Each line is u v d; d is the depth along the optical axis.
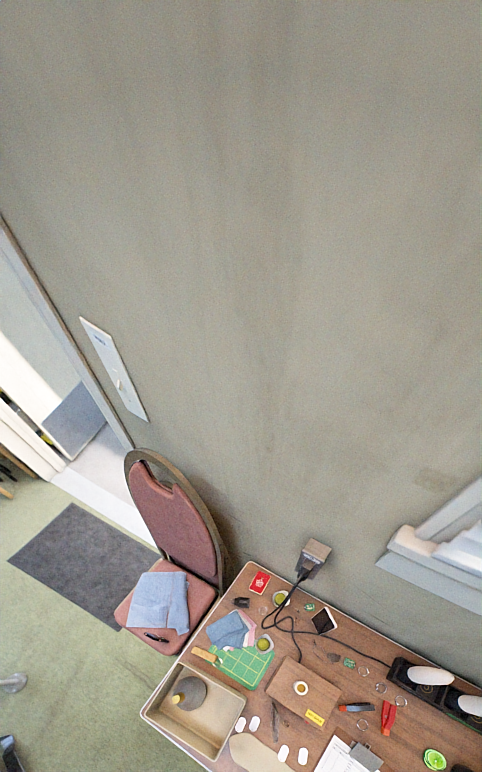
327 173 0.198
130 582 1.647
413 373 0.237
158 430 0.524
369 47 0.173
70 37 0.241
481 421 0.240
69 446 1.898
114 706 1.416
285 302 0.249
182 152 0.233
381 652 0.742
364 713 0.692
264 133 0.205
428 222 0.189
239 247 0.244
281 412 0.330
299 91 0.190
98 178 0.281
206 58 0.205
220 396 0.366
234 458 0.456
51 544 1.740
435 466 0.285
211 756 0.599
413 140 0.178
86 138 0.269
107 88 0.242
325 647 0.749
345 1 0.172
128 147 0.253
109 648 1.518
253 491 0.507
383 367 0.243
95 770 1.325
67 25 0.238
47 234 0.355
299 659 0.711
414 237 0.194
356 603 0.683
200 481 0.596
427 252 0.195
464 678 0.723
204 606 0.896
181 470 0.605
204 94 0.212
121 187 0.273
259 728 0.683
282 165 0.207
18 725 1.401
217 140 0.219
